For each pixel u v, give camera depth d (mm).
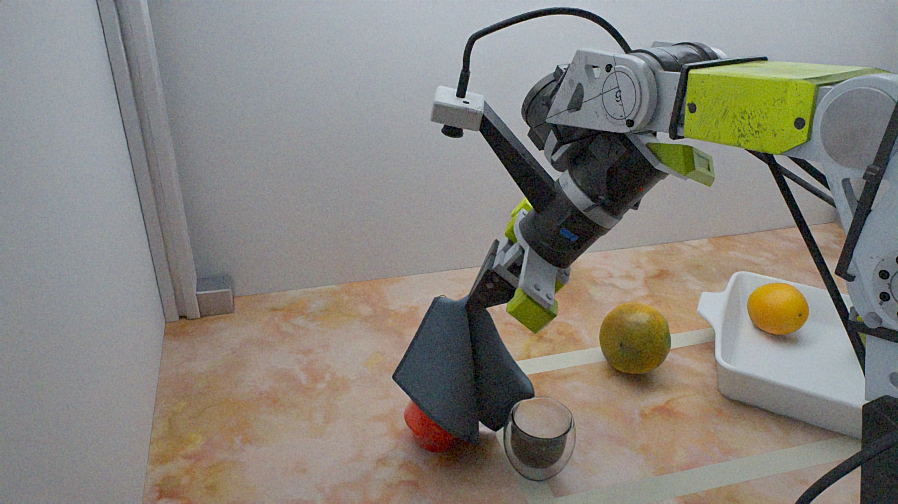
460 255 924
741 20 875
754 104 343
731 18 870
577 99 460
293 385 706
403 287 887
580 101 465
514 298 474
